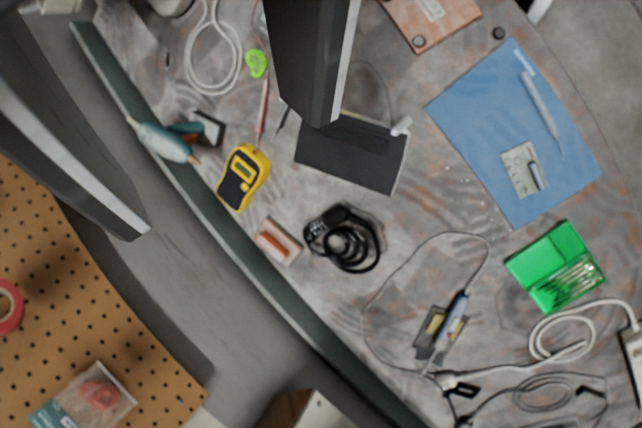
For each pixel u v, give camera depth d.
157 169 0.549
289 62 0.075
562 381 0.461
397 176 0.408
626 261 0.342
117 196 0.055
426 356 0.521
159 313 0.419
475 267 0.445
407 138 0.382
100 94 0.518
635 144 0.867
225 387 0.428
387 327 0.560
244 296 0.552
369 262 0.514
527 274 0.415
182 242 0.515
